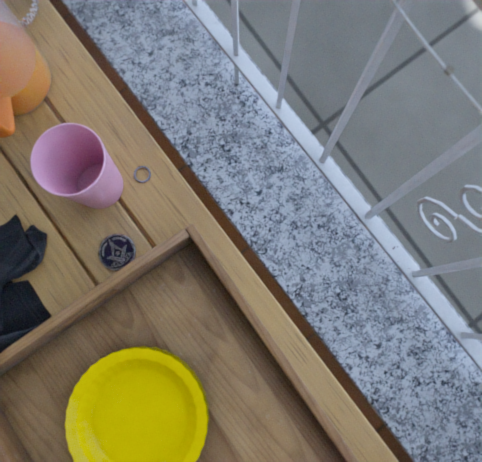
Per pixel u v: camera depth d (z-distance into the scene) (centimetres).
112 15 88.7
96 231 56.0
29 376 52.8
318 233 82.4
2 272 53.2
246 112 85.7
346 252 81.9
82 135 49.0
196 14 78.0
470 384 78.6
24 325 54.0
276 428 51.7
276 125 85.3
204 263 54.4
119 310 53.7
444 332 79.8
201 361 52.8
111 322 53.5
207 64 87.1
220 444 51.6
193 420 49.0
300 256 81.9
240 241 130.3
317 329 80.1
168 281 54.1
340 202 83.2
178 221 56.0
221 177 84.0
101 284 48.9
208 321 53.4
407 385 78.7
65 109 58.2
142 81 86.8
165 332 53.3
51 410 52.2
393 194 59.1
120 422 49.7
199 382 50.4
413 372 78.9
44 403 52.4
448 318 70.6
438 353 79.3
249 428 51.8
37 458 51.5
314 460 51.2
